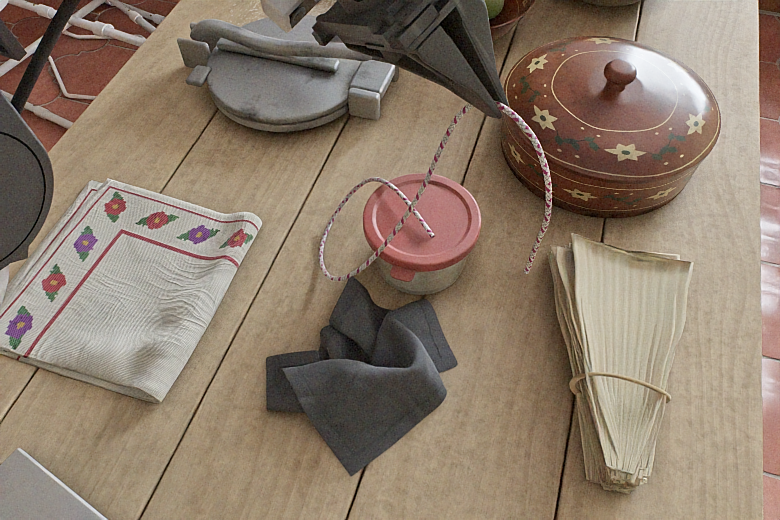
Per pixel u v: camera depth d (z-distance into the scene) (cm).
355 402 50.9
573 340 53.4
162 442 51.8
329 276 58.9
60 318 58.1
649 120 60.7
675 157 59.2
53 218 65.3
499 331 57.3
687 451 50.9
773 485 131.1
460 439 51.7
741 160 69.0
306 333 57.4
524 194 66.6
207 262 61.0
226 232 62.9
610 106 61.5
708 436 51.6
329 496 49.2
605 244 58.3
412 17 35.9
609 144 59.4
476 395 53.8
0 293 25.7
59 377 55.2
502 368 55.2
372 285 60.3
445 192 58.4
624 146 59.2
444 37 37.4
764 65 207.3
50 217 65.4
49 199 24.2
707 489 49.2
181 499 49.2
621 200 61.4
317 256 62.3
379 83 70.8
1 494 48.5
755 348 56.1
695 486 49.4
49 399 54.0
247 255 62.4
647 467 47.3
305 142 71.2
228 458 51.0
